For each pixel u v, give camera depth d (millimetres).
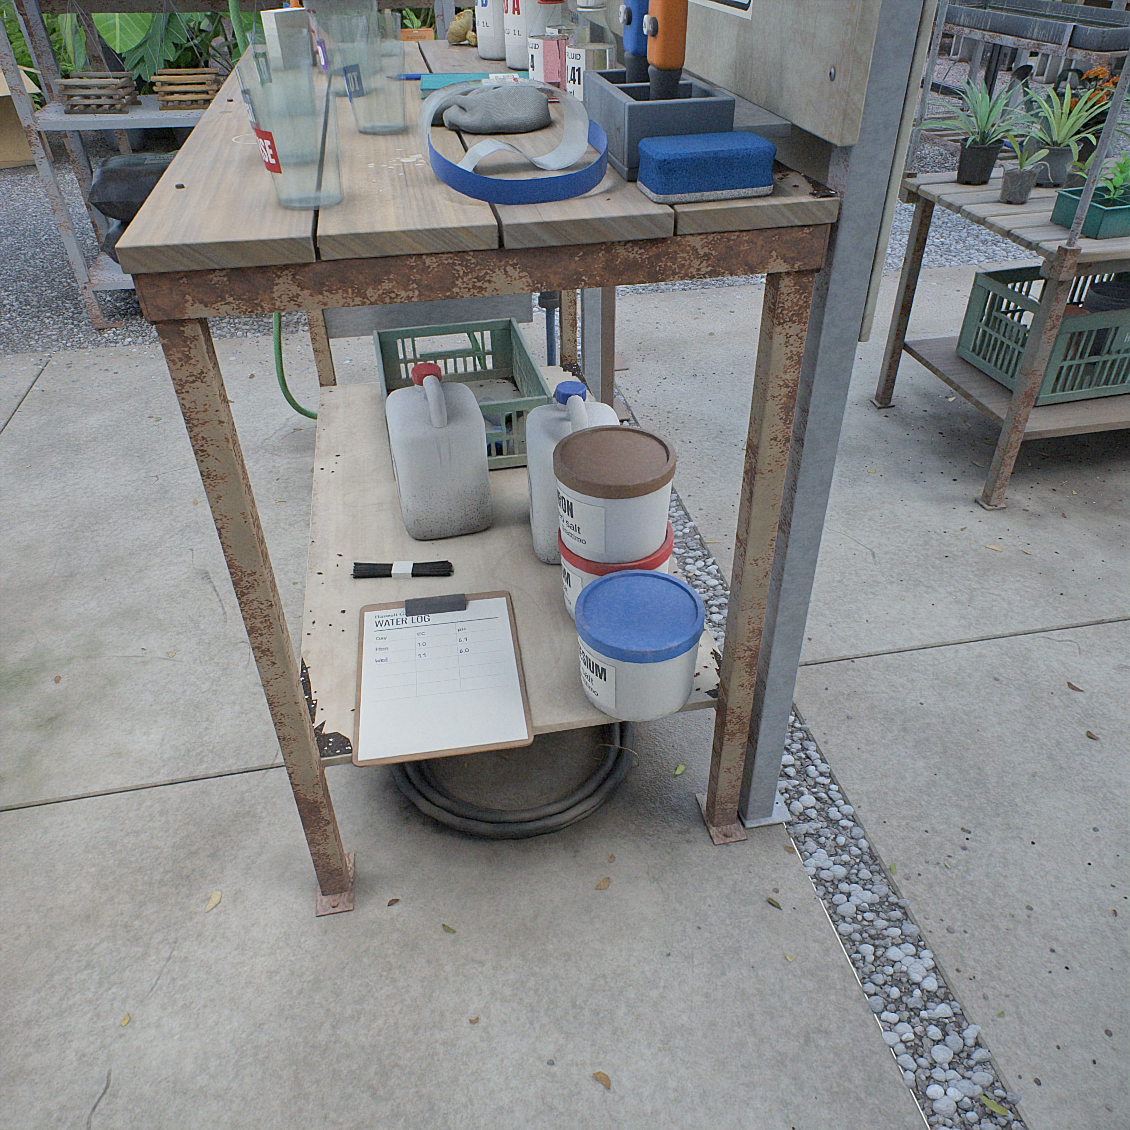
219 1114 1007
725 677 1145
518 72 1304
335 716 1182
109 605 1735
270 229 738
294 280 748
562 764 1397
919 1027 1076
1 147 4523
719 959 1139
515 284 784
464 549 1485
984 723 1456
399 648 1280
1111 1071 1033
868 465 2122
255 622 941
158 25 4269
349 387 1993
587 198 805
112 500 2041
